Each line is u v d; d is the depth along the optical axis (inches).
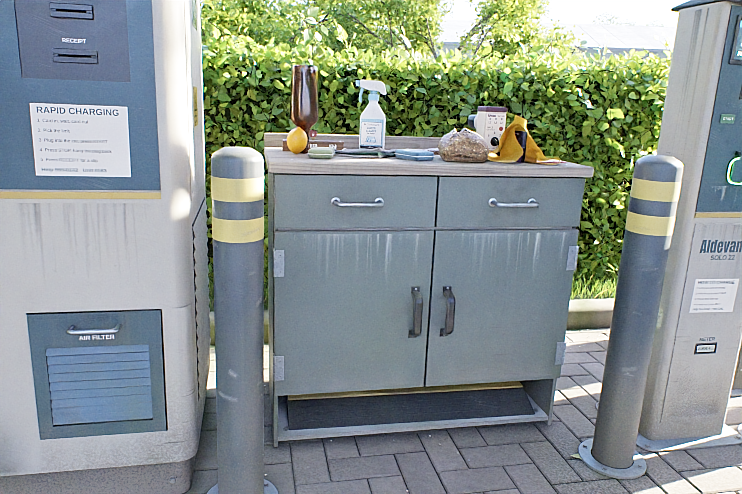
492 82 112.45
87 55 46.90
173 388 55.30
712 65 61.16
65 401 53.57
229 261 49.94
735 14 59.75
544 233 66.71
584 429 73.92
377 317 65.15
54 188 48.85
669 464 67.44
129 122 48.76
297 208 60.40
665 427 71.35
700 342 69.11
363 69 110.69
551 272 68.12
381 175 61.50
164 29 47.79
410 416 71.89
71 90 47.32
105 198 49.86
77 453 54.99
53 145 48.03
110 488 57.34
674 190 57.98
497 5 506.49
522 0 516.63
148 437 56.00
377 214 62.25
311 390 65.73
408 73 113.42
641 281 60.34
